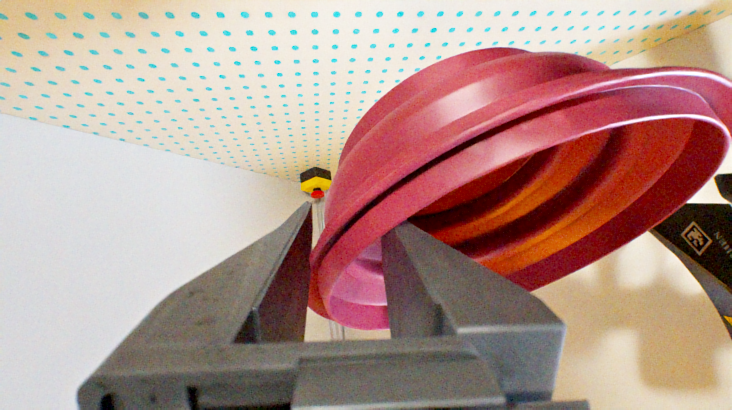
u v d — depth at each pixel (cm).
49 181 56.8
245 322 5.8
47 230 54.8
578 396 63.5
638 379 58.7
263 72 54.5
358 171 13.1
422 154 8.8
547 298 68.9
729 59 57.4
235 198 85.3
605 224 20.4
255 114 65.8
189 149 75.2
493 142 8.9
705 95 10.4
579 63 11.8
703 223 21.8
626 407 59.2
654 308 58.8
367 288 20.5
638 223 18.4
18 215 52.5
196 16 42.6
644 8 53.4
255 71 54.0
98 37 43.4
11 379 47.2
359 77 59.5
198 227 75.3
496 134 8.9
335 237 11.4
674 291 57.5
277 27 46.2
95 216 60.5
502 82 11.2
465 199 24.6
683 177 15.3
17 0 37.2
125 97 55.3
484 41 55.3
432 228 24.2
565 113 8.8
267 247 8.6
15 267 50.7
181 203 73.8
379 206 10.2
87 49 45.0
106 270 59.6
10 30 40.6
